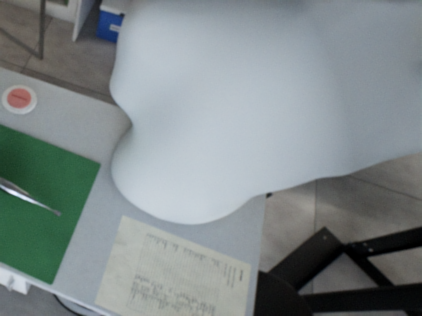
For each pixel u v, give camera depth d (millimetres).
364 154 420
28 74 2079
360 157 429
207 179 515
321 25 320
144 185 660
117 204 754
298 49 336
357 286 1567
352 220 1713
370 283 1575
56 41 2211
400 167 1860
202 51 387
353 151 404
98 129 842
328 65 332
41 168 786
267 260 1609
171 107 453
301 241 1656
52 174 780
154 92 469
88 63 2134
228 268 698
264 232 1671
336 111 356
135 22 424
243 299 672
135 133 593
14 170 781
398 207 1752
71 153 806
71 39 2223
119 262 697
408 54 324
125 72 488
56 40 2215
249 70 366
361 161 444
